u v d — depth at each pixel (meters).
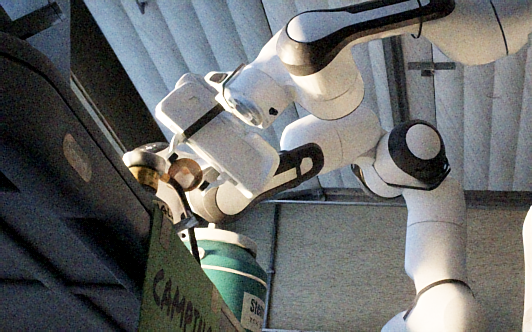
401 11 1.531
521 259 4.947
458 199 1.977
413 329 1.877
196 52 3.736
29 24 0.693
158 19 3.522
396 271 5.025
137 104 4.426
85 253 0.858
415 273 1.921
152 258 0.767
